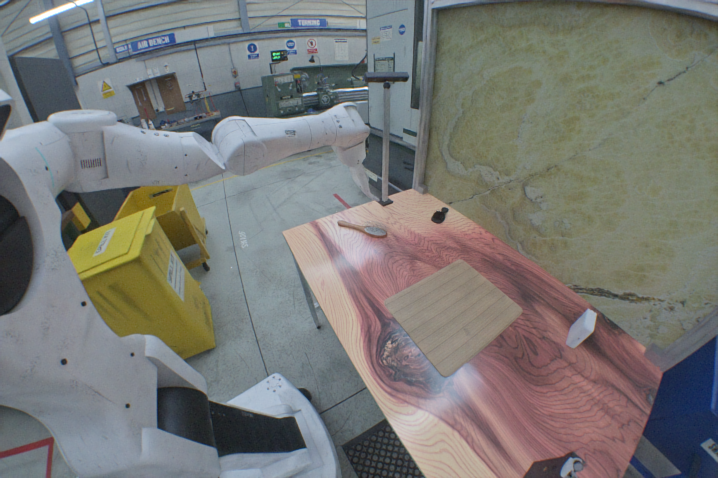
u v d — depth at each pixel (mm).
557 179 617
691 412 389
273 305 1550
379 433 958
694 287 341
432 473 354
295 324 1438
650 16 254
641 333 481
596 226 552
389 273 773
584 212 574
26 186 119
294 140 477
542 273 740
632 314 501
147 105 2842
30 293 115
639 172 412
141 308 870
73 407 136
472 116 800
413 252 848
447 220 998
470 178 921
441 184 1080
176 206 1395
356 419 1011
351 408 1053
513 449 367
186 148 332
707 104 234
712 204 279
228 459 352
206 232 2159
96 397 152
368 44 1658
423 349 562
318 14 5548
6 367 72
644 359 448
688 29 204
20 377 81
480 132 799
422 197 1153
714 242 288
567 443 352
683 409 434
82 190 225
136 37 3634
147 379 254
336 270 789
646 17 262
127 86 2452
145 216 980
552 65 498
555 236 680
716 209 273
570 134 536
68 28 2596
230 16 4553
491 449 375
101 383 165
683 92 268
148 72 2542
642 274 461
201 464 253
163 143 301
